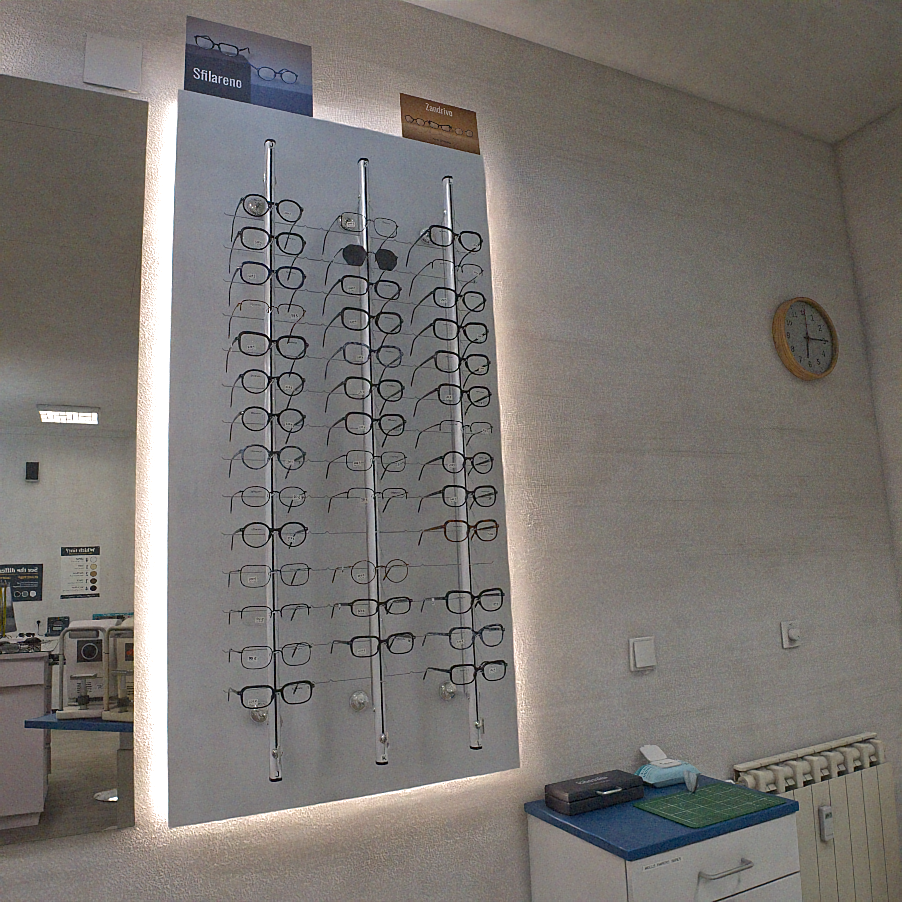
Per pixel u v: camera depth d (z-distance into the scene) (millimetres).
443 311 1878
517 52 2257
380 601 1530
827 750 2292
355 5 2023
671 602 2165
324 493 1663
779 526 2419
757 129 2725
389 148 1888
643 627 2105
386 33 2053
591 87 2373
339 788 1568
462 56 2159
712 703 2172
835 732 2386
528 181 2188
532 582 1967
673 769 1913
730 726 2189
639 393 2242
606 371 2198
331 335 1733
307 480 1651
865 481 2661
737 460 2381
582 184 2282
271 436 1486
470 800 1789
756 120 2732
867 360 2787
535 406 2064
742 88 2561
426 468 1785
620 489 2149
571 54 2359
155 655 1535
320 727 1573
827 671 2413
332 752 1575
